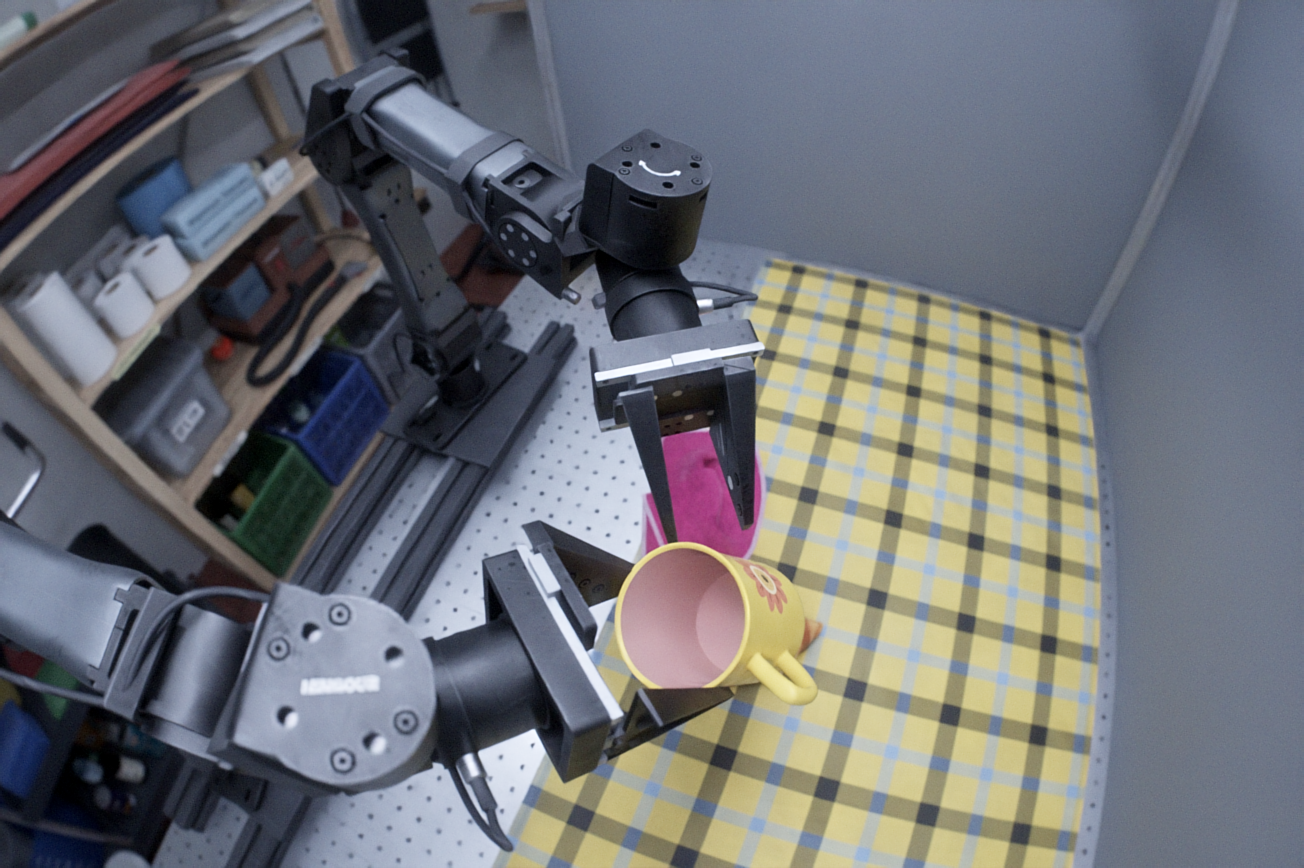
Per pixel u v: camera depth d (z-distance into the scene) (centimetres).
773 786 51.5
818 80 72.2
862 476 71.4
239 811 50.6
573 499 72.8
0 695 84.2
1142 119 54.8
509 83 206.3
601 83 84.4
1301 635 26.3
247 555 137.7
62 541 113.6
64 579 18.8
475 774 22.7
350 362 170.1
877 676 56.9
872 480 70.9
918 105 69.2
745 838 48.8
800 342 85.6
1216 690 34.6
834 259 95.6
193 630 19.7
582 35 78.3
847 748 53.0
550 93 86.6
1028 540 63.9
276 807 47.3
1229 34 38.8
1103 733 49.2
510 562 28.2
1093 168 63.7
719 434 37.8
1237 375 41.7
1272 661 28.7
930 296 90.3
